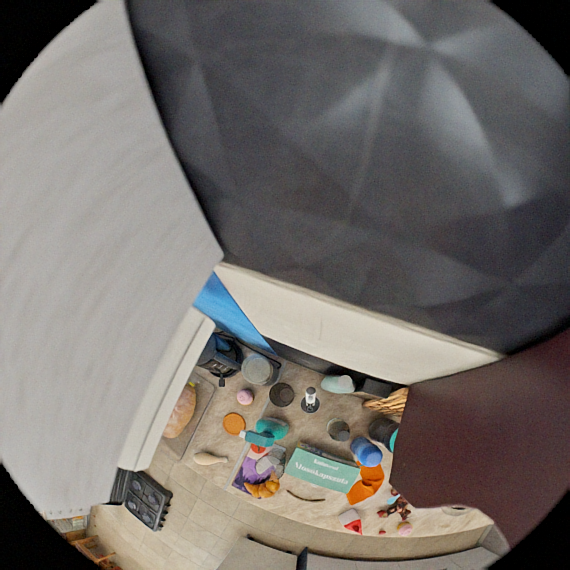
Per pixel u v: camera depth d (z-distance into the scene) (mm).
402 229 102
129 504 737
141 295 116
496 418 109
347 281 166
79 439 62
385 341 228
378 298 167
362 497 446
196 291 173
